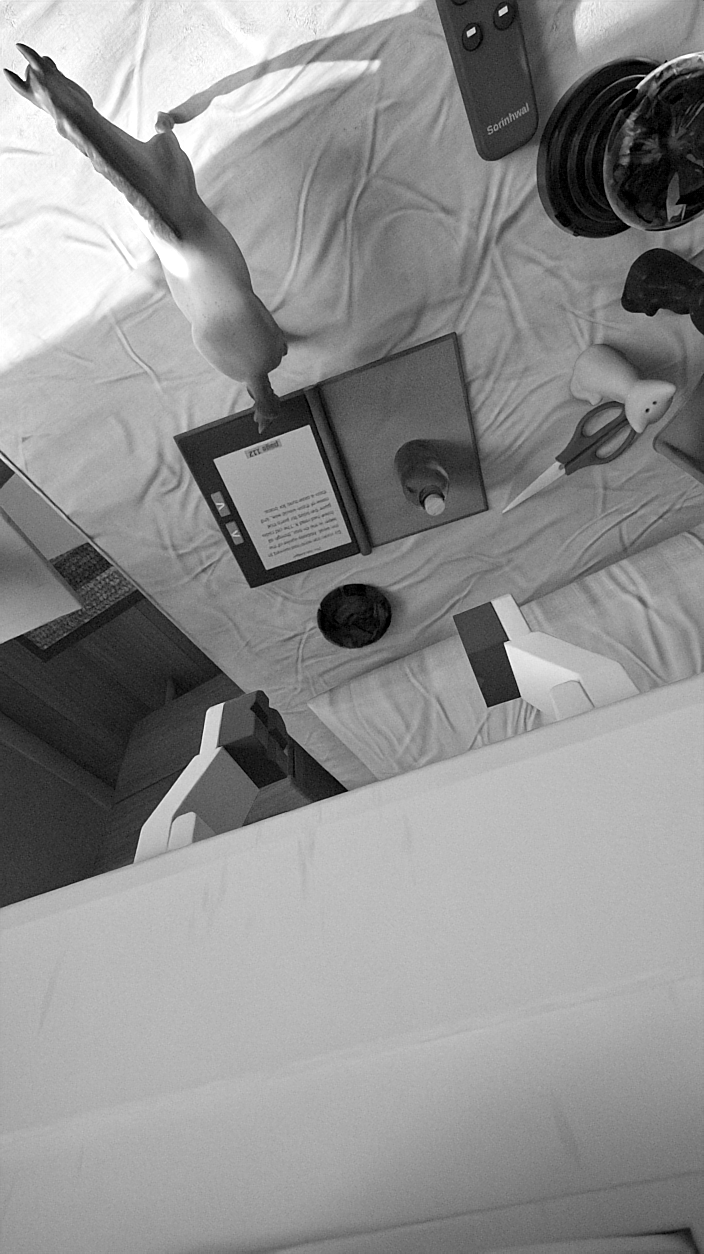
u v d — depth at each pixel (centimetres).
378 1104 6.8
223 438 50.9
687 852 7.1
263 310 36.2
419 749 63.6
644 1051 6.2
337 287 45.8
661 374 51.5
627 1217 5.2
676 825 7.4
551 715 12.6
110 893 10.4
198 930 9.1
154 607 128.9
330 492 54.7
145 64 37.4
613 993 6.6
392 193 42.4
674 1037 6.1
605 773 8.3
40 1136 8.1
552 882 7.5
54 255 43.1
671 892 6.9
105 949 9.5
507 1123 6.2
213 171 40.9
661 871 7.1
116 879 10.6
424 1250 5.6
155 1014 8.4
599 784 8.2
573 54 38.6
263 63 37.8
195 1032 8.0
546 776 8.6
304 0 36.2
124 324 46.2
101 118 28.4
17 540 64.3
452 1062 6.8
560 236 44.7
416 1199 6.0
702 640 55.8
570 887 7.4
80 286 44.4
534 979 6.8
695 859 7.0
